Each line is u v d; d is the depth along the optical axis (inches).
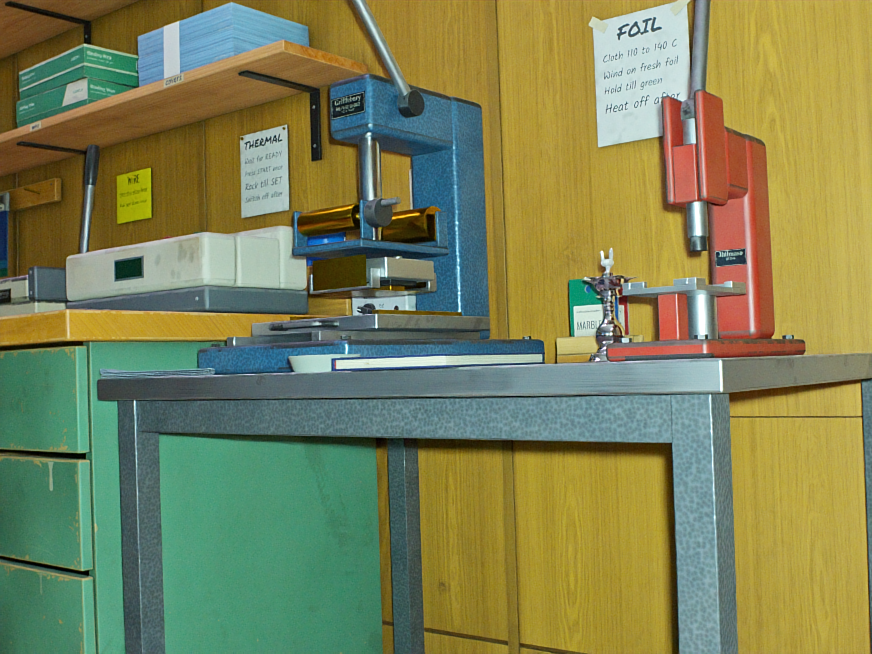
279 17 87.82
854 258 58.21
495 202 73.47
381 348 54.16
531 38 71.92
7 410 64.27
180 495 64.40
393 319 56.50
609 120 67.83
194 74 80.43
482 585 74.08
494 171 73.55
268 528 69.84
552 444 70.59
